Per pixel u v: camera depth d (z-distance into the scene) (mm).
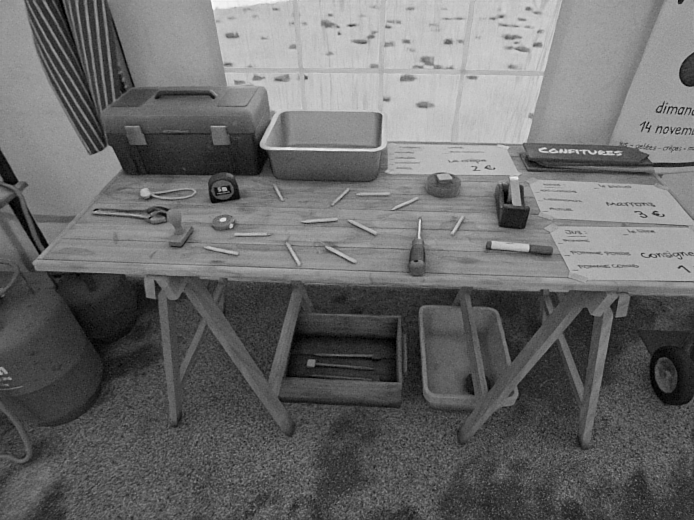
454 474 1308
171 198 1092
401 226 998
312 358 1629
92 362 1442
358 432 1416
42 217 1809
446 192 1076
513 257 911
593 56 1273
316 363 1596
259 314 1817
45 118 1518
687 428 1403
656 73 1215
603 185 1126
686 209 1040
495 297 1877
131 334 1740
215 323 1066
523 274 870
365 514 1226
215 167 1169
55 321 1266
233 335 1141
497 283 863
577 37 1241
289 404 1496
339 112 1267
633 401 1484
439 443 1383
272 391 1314
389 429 1422
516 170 1188
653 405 1470
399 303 1856
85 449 1374
